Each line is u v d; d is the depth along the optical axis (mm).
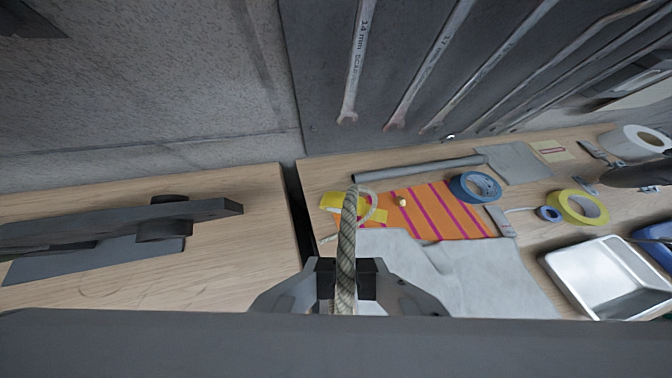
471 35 182
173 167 334
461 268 317
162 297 259
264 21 143
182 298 261
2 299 241
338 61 181
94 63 148
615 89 313
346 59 180
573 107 430
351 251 81
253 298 269
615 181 351
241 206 265
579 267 341
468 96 285
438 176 420
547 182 445
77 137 220
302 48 161
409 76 219
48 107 177
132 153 271
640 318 309
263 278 283
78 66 148
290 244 312
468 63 218
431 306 51
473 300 294
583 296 315
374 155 433
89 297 251
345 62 184
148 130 232
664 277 350
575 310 305
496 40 194
